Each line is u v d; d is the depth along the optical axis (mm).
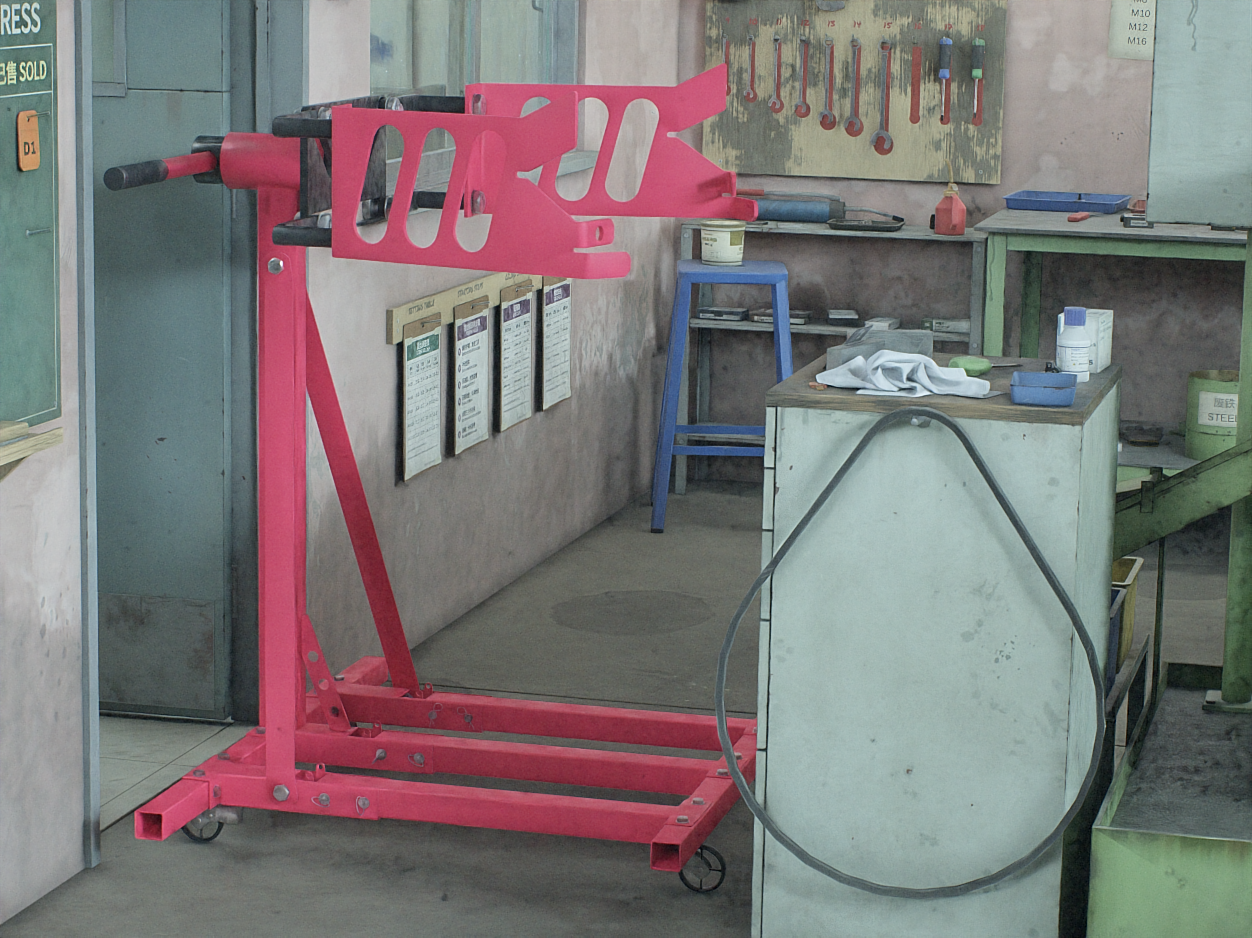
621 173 7668
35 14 4440
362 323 5912
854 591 4237
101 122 5547
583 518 7538
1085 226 7274
